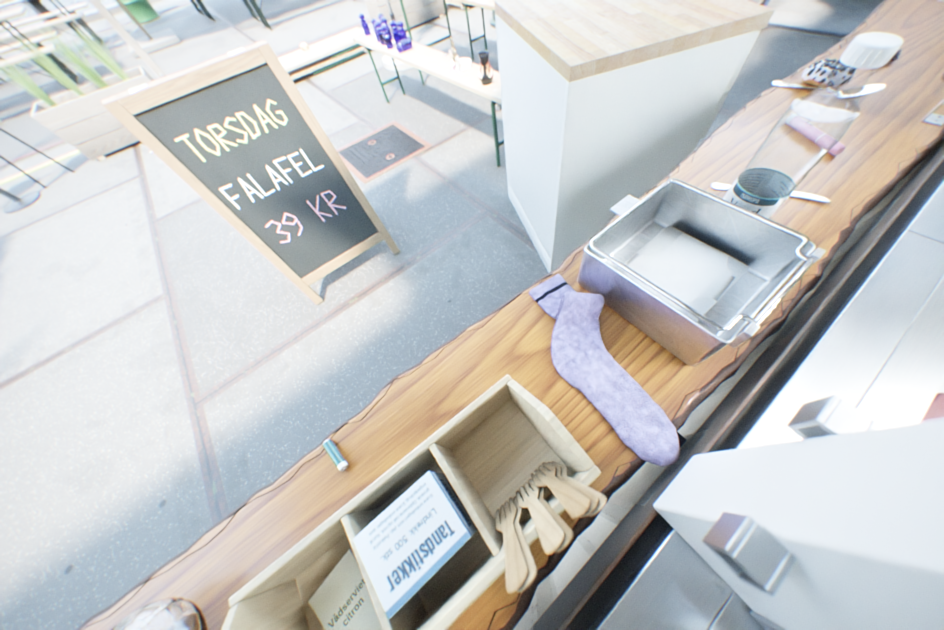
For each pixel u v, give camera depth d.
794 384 0.305
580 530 0.282
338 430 0.356
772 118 0.569
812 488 0.135
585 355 0.360
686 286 0.380
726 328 0.280
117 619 0.286
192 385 1.500
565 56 0.823
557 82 0.883
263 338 1.601
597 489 0.295
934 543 0.084
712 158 0.530
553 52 0.852
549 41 0.889
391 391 0.373
